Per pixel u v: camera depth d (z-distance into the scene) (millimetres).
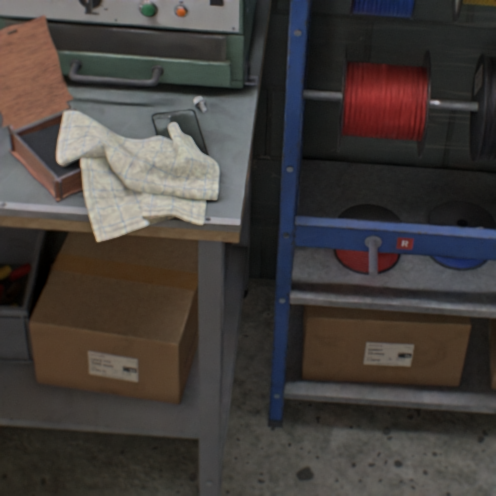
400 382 2705
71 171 1964
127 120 2115
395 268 2557
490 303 2497
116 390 2555
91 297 2516
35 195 1960
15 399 2543
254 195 2912
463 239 2358
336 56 2646
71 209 1939
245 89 2200
